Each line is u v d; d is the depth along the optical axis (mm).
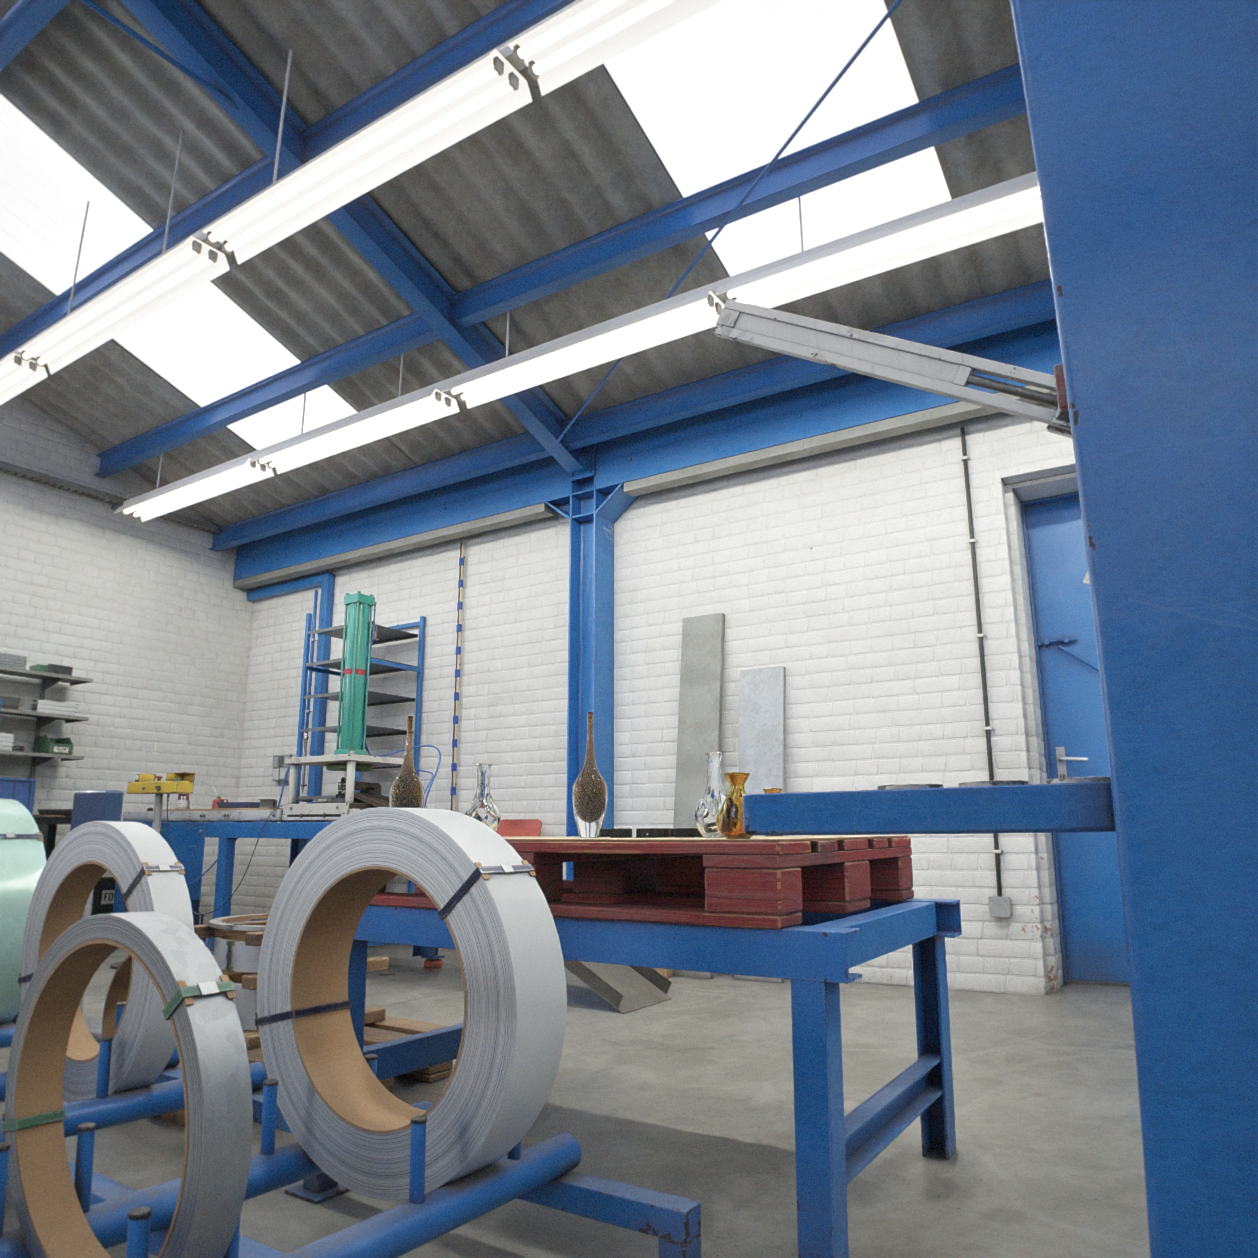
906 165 3736
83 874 1970
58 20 3624
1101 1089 2439
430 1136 1316
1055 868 4229
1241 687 398
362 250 4198
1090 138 477
